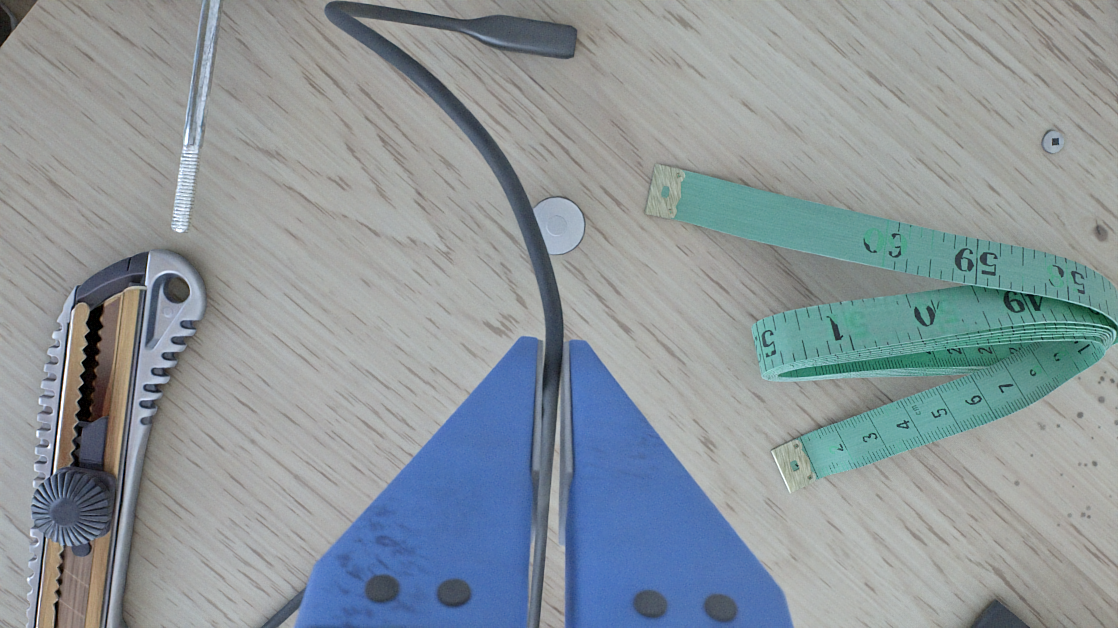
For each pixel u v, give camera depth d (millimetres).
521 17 270
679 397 284
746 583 124
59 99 267
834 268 281
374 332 278
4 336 274
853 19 273
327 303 277
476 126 171
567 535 145
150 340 270
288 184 272
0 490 279
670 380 283
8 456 278
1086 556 294
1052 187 281
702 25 272
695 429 285
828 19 273
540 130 273
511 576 122
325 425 281
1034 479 291
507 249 277
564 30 262
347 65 269
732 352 283
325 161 272
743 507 288
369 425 281
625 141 275
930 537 292
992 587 294
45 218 271
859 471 288
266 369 278
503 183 171
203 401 278
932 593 294
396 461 283
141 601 285
